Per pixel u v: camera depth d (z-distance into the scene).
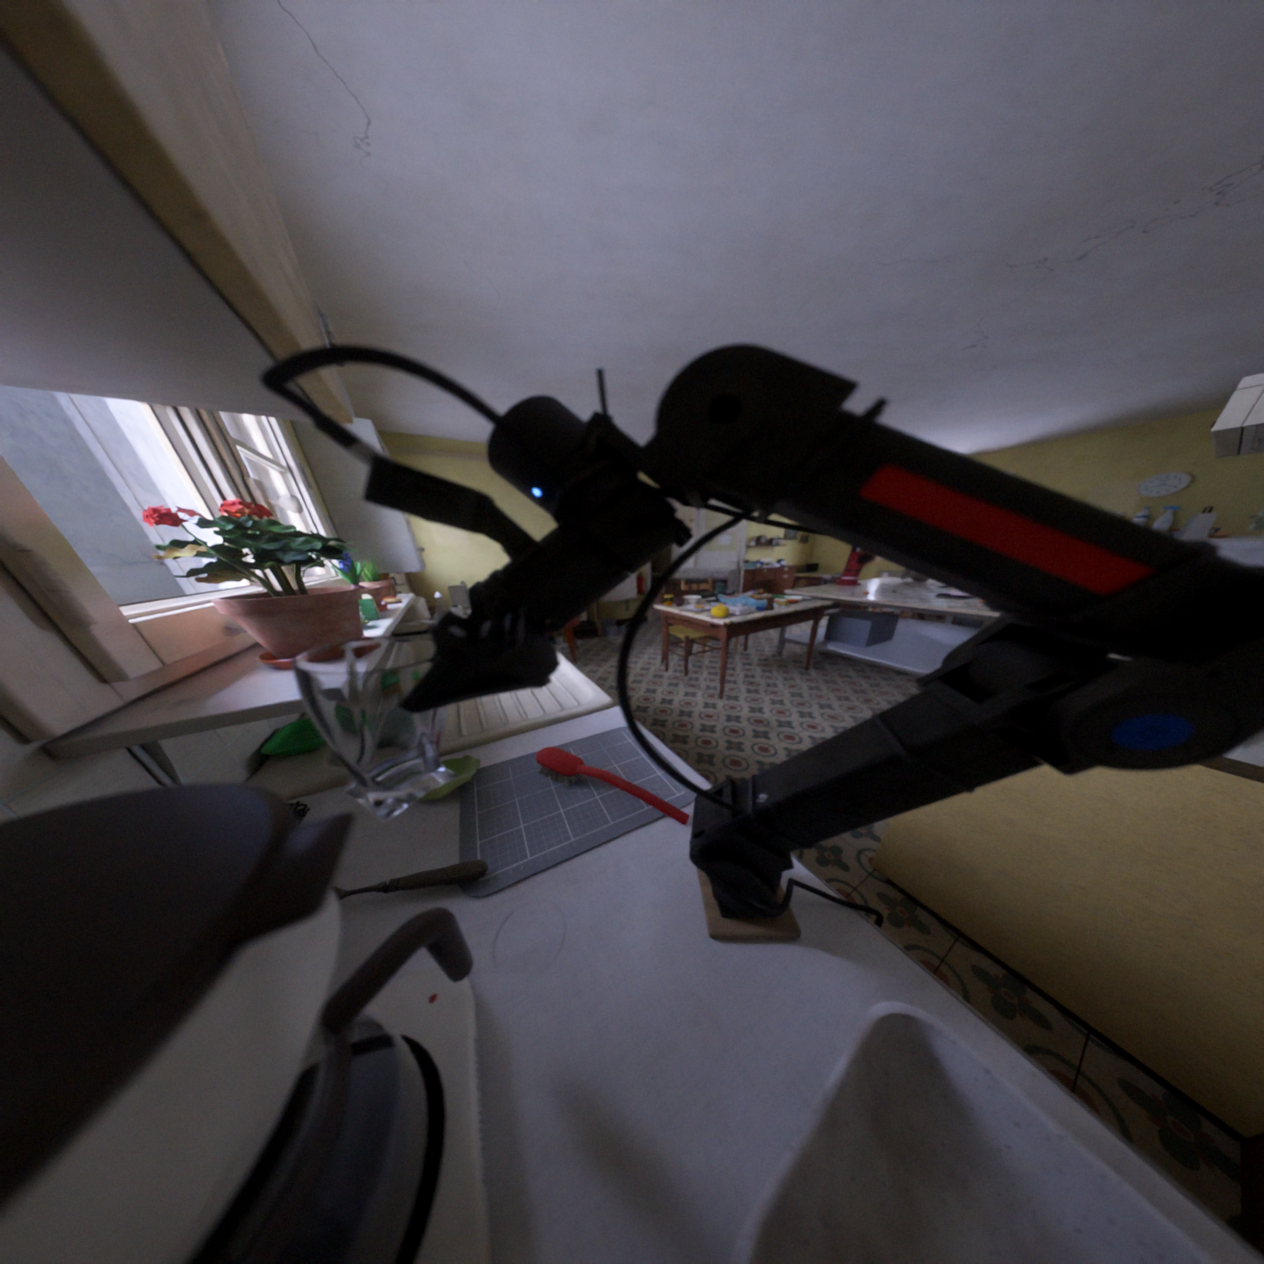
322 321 0.252
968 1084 0.185
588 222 0.969
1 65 0.076
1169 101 0.738
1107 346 1.690
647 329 1.449
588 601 0.185
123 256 0.124
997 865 0.712
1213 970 0.508
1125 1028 0.607
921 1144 0.176
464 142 0.772
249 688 0.386
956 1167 0.169
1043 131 0.785
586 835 0.377
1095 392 2.231
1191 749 0.132
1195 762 0.134
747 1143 0.181
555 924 0.290
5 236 0.115
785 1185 0.149
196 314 0.154
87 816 0.110
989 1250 0.149
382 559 1.368
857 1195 0.163
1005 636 0.200
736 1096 0.196
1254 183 0.918
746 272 1.163
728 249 1.071
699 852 0.251
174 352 0.181
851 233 1.029
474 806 0.426
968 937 0.800
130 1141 0.060
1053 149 0.822
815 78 0.684
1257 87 0.719
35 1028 0.060
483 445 2.861
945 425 2.783
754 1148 0.179
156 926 0.076
